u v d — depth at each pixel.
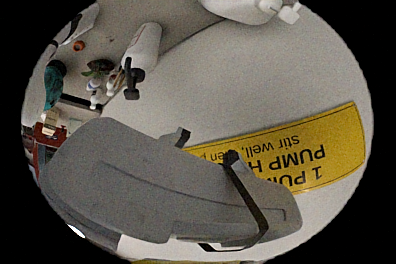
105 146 0.061
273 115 0.183
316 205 0.100
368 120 0.067
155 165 0.069
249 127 0.201
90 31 0.226
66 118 0.662
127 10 0.204
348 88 0.106
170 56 0.404
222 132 0.226
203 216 0.055
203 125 0.253
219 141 0.221
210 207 0.062
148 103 0.389
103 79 0.486
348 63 0.094
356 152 0.081
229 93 0.238
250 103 0.210
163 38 0.354
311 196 0.113
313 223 0.082
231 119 0.223
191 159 0.088
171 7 0.233
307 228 0.083
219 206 0.065
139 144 0.076
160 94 0.364
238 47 0.253
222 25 0.307
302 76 0.164
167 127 0.309
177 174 0.071
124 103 0.511
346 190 0.070
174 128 0.295
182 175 0.072
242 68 0.235
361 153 0.071
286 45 0.186
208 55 0.299
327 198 0.093
